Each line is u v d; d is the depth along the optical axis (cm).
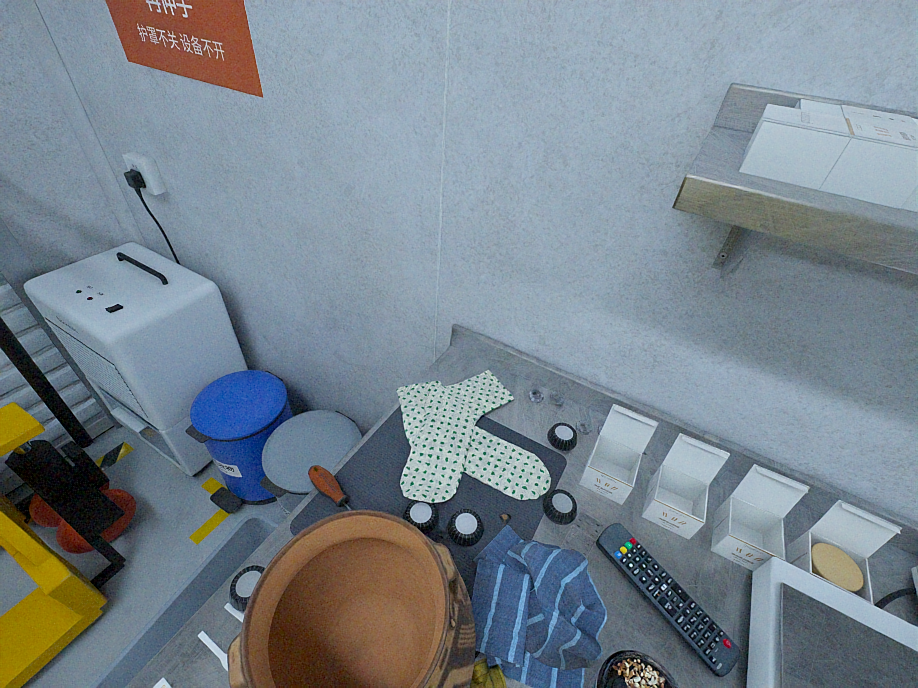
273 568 37.3
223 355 128.8
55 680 100.8
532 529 59.4
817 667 43.1
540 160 59.7
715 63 44.9
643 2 45.1
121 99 102.8
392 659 46.6
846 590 51.6
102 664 103.6
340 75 68.5
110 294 110.2
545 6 49.7
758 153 34.0
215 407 116.0
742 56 43.5
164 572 119.6
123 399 122.0
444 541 57.3
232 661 32.5
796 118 33.5
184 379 120.3
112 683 84.8
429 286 84.3
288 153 84.1
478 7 53.3
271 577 37.2
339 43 65.6
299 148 81.8
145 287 113.4
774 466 64.5
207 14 75.2
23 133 108.0
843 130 31.5
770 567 52.2
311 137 78.8
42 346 126.2
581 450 70.1
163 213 123.0
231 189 100.1
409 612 49.3
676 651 49.9
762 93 43.2
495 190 65.8
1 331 89.9
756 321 56.8
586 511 62.2
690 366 65.1
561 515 59.6
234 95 83.0
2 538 101.0
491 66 56.3
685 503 63.9
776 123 32.6
